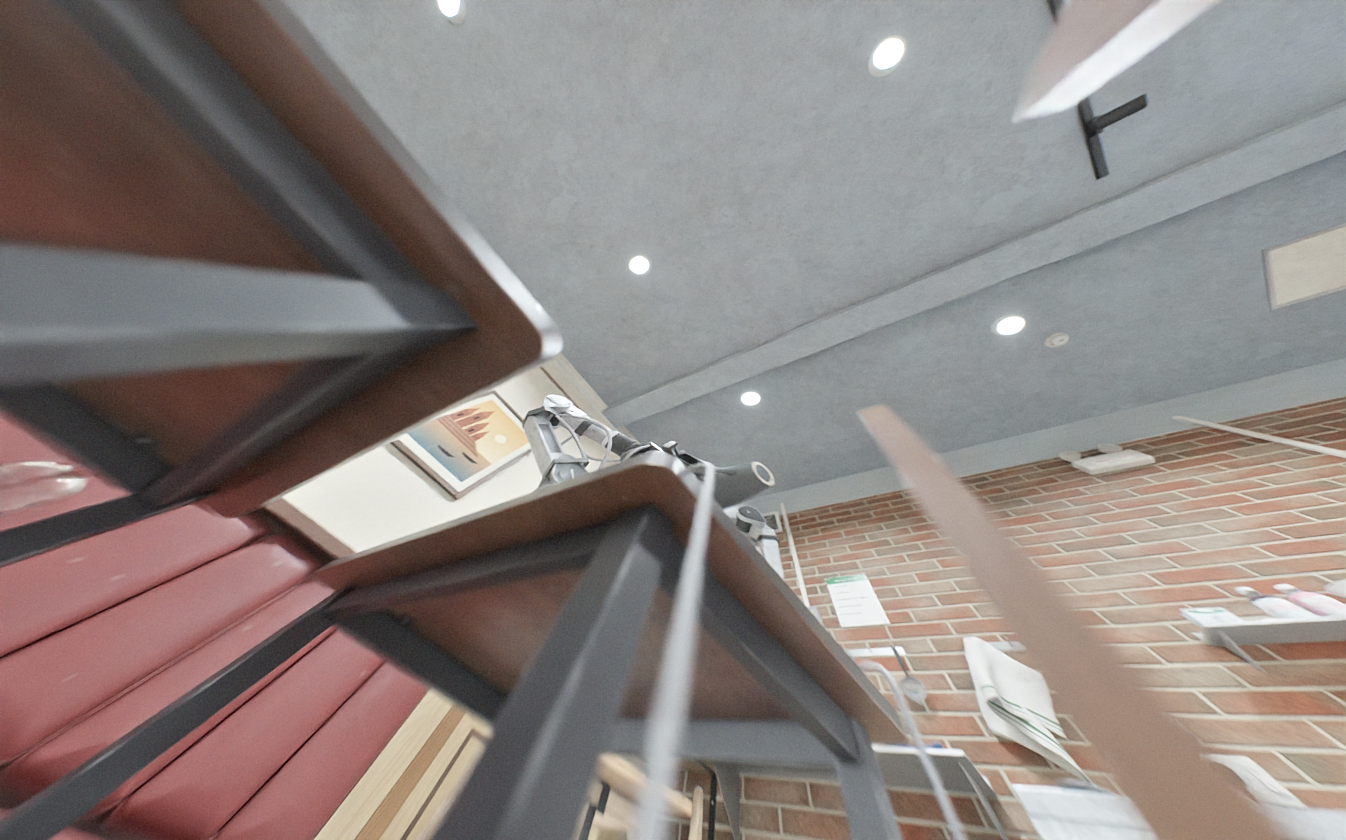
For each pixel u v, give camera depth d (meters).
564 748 0.127
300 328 0.140
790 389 2.355
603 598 0.189
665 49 1.654
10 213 0.275
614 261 2.179
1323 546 1.087
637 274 2.177
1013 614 0.127
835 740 0.333
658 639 0.389
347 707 0.739
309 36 0.193
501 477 1.502
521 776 0.115
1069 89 0.207
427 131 2.035
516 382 1.953
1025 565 0.140
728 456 2.727
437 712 0.908
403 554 0.412
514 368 0.249
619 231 2.088
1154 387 1.921
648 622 0.376
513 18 1.711
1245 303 1.676
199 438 0.379
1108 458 1.687
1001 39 1.432
